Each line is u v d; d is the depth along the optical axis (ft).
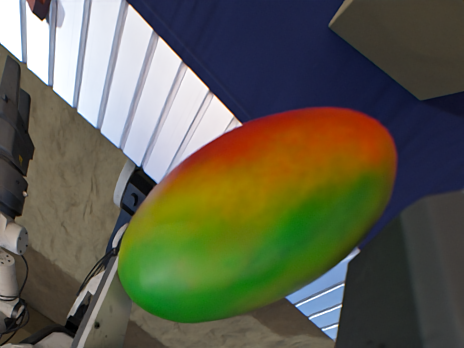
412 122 0.573
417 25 0.384
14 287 1.660
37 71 0.819
